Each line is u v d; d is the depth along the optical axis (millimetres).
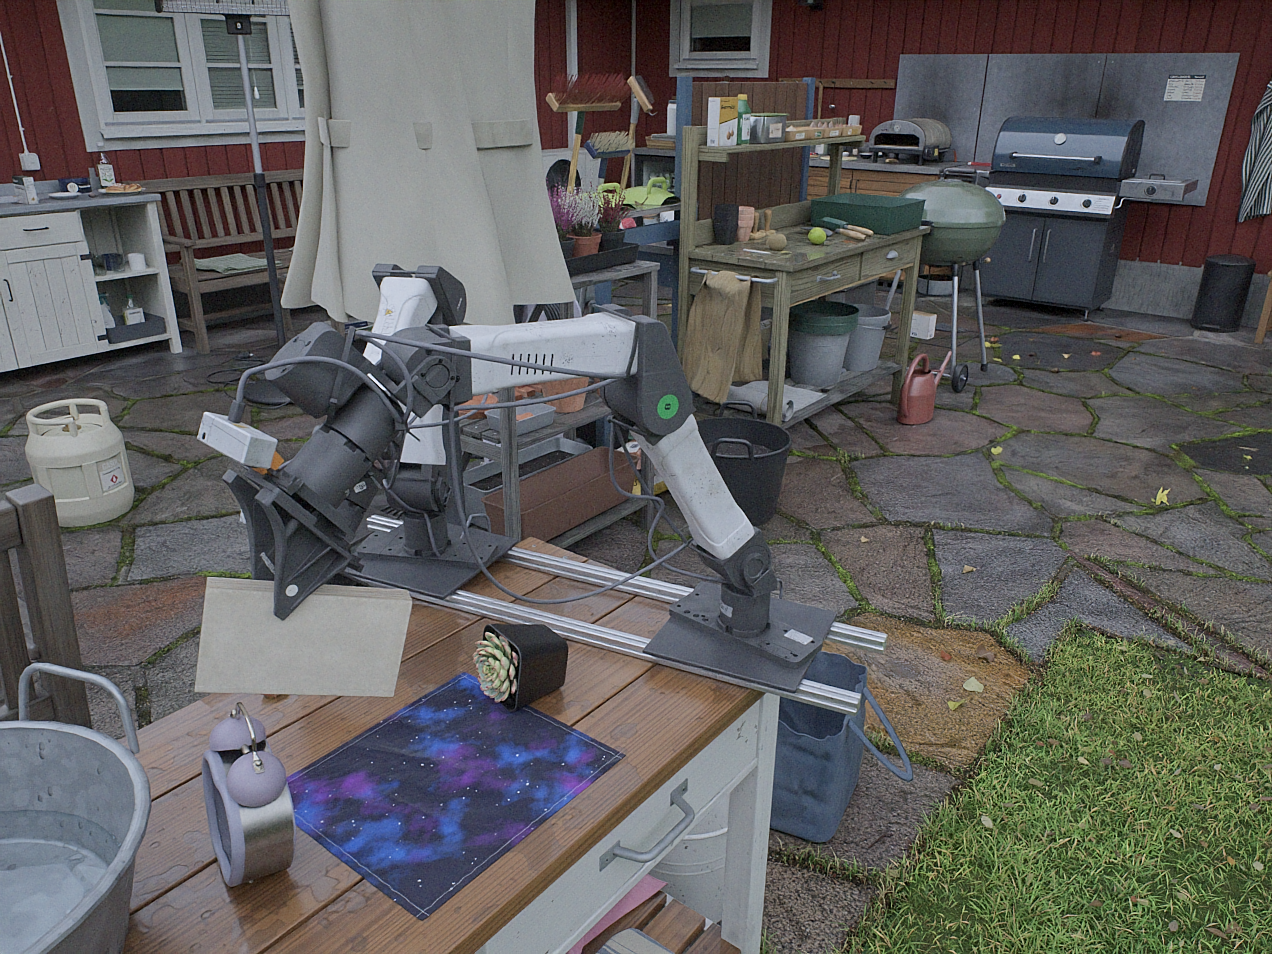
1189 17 5944
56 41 4994
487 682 1127
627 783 1008
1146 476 3859
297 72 6123
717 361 3717
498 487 3003
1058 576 3076
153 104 12996
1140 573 3097
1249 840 2001
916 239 4361
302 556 837
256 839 827
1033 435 4291
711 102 3562
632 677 1185
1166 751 2278
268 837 833
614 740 1073
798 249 3765
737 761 1247
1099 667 2601
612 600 1358
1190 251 6320
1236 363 5413
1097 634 2758
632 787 1002
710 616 1250
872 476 3827
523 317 3337
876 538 3321
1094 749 2254
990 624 2758
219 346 5556
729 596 1195
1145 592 2978
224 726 876
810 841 2000
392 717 1106
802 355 4221
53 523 1434
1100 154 5919
